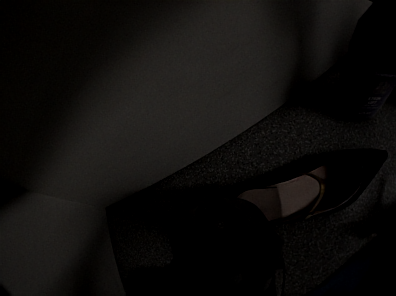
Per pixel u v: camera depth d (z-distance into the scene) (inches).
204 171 10.08
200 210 9.03
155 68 4.82
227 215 5.32
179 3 3.34
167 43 4.26
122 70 4.48
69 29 2.84
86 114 5.20
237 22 4.17
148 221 10.52
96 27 3.15
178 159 9.94
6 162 4.91
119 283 8.59
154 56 4.47
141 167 9.34
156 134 7.39
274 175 7.60
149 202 11.23
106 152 7.24
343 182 4.81
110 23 3.22
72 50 3.33
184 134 8.08
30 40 2.41
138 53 4.23
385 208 2.24
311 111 7.56
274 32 4.68
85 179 8.57
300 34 4.89
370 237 2.26
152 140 7.65
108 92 4.89
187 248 2.93
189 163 10.89
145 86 5.23
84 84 4.31
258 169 8.27
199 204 9.24
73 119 5.12
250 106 8.00
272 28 4.52
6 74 2.55
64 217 9.16
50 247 6.36
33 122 4.35
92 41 3.41
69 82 4.01
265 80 6.75
